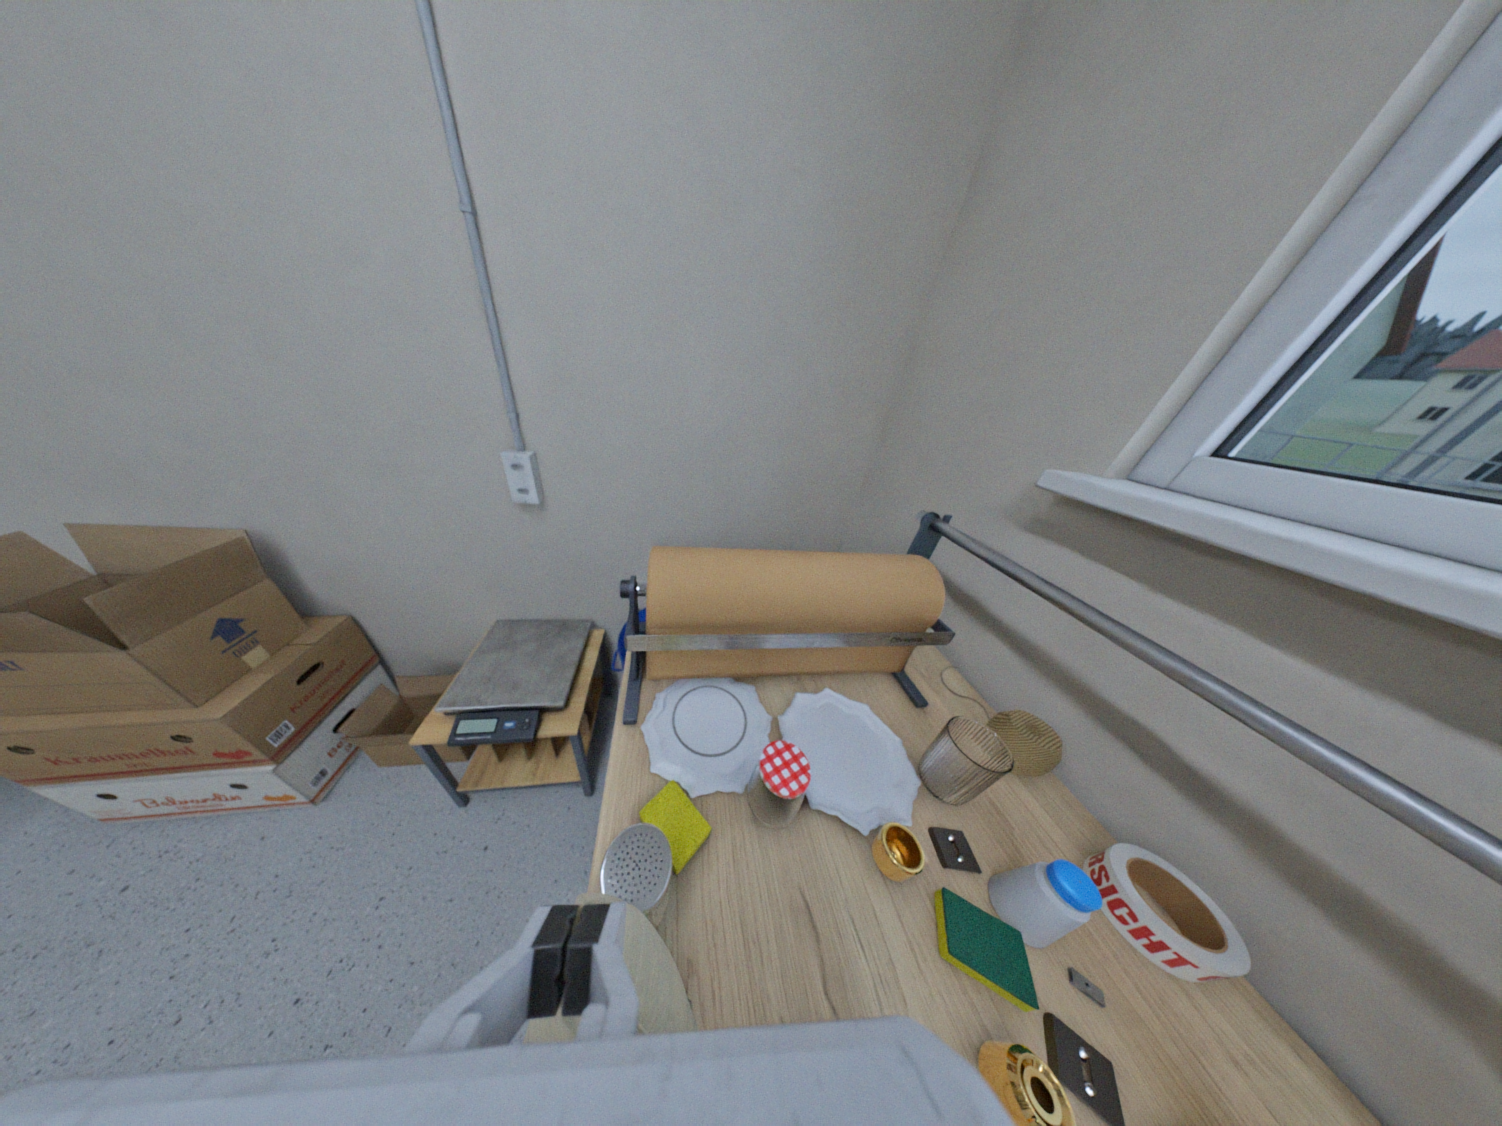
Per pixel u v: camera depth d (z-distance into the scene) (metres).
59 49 0.521
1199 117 0.416
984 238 0.703
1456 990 0.270
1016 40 0.640
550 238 0.707
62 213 0.607
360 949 0.810
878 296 0.840
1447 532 0.296
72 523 0.831
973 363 0.721
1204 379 0.435
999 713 0.550
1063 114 0.564
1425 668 0.284
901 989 0.322
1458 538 0.291
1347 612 0.317
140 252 0.645
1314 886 0.330
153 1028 0.693
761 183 0.703
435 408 0.850
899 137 0.692
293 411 0.815
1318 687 0.331
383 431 0.863
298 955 0.792
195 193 0.614
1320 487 0.354
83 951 0.764
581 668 1.123
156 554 0.882
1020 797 0.496
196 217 0.630
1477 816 0.265
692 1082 0.061
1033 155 0.610
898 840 0.414
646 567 1.205
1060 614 0.549
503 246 0.704
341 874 0.917
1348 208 0.343
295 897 0.871
